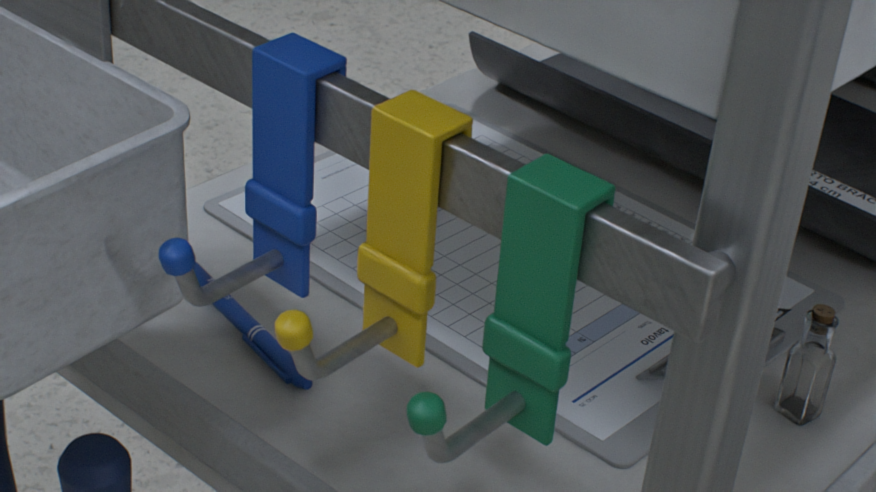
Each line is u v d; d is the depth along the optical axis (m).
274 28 2.358
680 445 0.493
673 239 0.444
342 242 0.882
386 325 0.522
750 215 0.442
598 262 0.457
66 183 0.517
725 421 0.480
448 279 0.859
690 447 0.490
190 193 0.921
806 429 0.777
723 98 0.435
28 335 0.537
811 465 0.752
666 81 0.451
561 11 0.468
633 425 0.762
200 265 0.854
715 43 0.435
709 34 0.435
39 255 0.525
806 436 0.772
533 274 0.469
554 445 0.747
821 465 0.753
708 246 0.456
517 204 0.462
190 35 0.551
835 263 0.924
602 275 0.457
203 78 0.555
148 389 0.717
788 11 0.410
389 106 0.491
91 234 0.541
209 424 0.693
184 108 0.559
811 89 0.422
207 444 0.699
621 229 0.446
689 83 0.446
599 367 0.800
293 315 0.480
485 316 0.831
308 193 0.533
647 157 1.020
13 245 0.514
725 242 0.452
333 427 0.742
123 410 0.752
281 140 0.529
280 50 0.520
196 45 0.551
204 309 0.817
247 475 0.686
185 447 0.713
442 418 0.451
